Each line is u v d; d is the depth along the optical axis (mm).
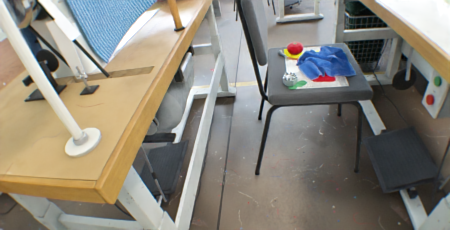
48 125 422
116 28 676
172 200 1121
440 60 406
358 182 1030
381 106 1371
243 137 1370
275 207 1014
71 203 1179
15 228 1083
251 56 821
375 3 664
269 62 1063
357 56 1601
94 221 651
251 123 1448
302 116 1422
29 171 332
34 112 471
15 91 581
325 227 907
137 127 392
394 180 913
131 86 479
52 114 450
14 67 1026
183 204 719
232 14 3083
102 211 1121
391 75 1462
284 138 1313
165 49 596
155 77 494
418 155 938
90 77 569
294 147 1253
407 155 961
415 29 486
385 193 900
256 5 764
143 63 554
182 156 1162
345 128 1291
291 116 1438
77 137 347
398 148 1006
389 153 1008
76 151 343
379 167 984
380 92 1468
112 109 426
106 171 311
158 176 1113
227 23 2845
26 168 338
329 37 2165
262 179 1136
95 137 361
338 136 1257
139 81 489
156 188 1057
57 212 673
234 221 995
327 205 977
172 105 637
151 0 809
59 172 322
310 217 951
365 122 1298
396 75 777
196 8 843
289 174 1132
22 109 492
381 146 1052
